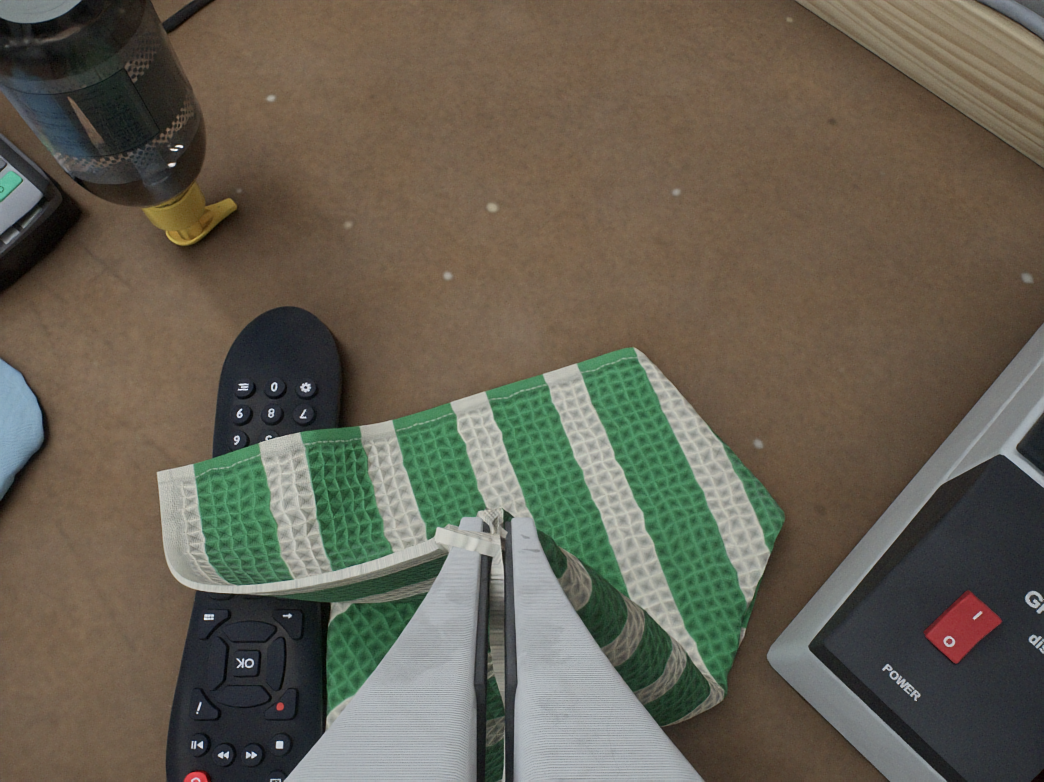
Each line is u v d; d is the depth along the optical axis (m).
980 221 0.457
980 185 0.466
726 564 0.358
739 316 0.429
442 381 0.409
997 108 0.466
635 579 0.365
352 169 0.455
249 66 0.480
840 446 0.404
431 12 0.501
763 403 0.411
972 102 0.475
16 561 0.369
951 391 0.417
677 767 0.082
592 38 0.497
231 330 0.416
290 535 0.350
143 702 0.349
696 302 0.431
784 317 0.430
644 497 0.379
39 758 0.339
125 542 0.374
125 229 0.436
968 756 0.274
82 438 0.392
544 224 0.446
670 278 0.436
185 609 0.364
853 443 0.404
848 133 0.477
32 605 0.362
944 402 0.414
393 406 0.404
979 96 0.469
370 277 0.430
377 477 0.382
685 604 0.360
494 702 0.219
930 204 0.460
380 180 0.453
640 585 0.365
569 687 0.095
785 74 0.492
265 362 0.382
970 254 0.448
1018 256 0.449
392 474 0.385
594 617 0.205
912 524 0.314
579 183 0.457
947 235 0.452
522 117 0.473
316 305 0.423
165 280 0.426
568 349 0.418
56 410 0.397
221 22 0.493
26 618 0.360
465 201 0.450
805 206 0.456
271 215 0.442
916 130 0.479
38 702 0.347
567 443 0.395
